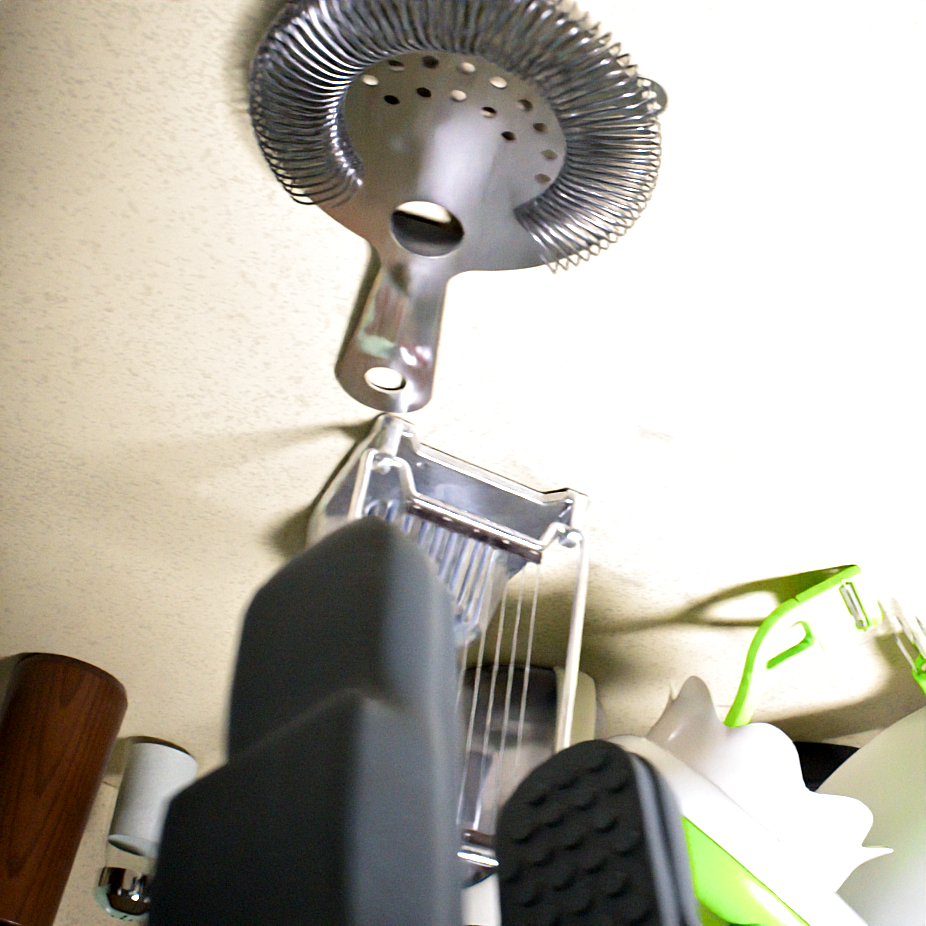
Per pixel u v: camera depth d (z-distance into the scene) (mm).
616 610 462
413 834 86
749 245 319
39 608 487
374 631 102
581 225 296
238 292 338
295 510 419
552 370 359
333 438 387
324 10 250
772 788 365
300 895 77
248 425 384
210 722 562
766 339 346
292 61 260
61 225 320
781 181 303
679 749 379
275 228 319
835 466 389
